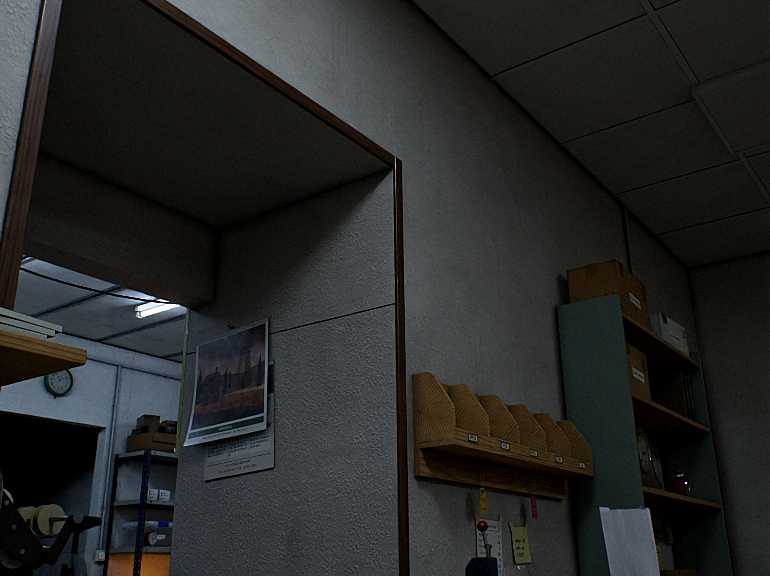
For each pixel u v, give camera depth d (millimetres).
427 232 2387
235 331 2504
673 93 3118
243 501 2293
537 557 2520
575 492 2813
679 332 3596
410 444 2079
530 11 2657
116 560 6017
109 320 5791
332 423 2174
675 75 3005
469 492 2268
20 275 4919
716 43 2826
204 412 2473
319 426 2199
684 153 3565
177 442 2534
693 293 4853
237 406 2394
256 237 2579
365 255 2271
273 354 2384
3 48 1345
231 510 2312
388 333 2144
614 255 3803
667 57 2900
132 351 6538
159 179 2356
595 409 2853
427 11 2652
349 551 2025
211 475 2394
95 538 5915
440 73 2687
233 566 2247
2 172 1295
